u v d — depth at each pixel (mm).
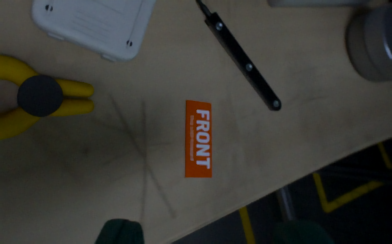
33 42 174
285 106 262
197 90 222
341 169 1040
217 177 217
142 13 195
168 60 215
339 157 283
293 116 264
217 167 218
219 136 224
